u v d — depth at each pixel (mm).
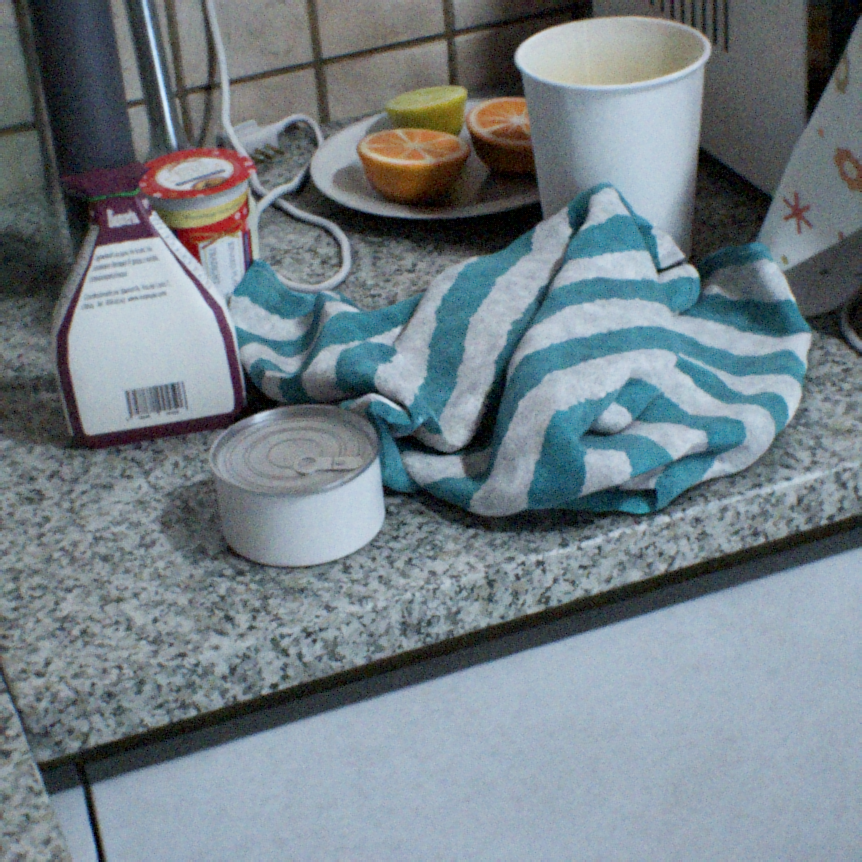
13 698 983
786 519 1099
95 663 1000
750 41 1326
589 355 1087
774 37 1295
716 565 1185
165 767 1046
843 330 1213
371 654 1037
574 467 1035
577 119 1235
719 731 1180
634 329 1122
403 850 1131
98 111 1241
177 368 1155
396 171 1368
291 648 1017
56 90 1235
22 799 917
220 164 1227
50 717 983
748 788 1210
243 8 1500
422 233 1382
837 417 1139
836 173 1175
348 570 1050
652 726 1159
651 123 1234
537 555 1049
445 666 1094
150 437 1176
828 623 1174
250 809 1079
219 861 1087
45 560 1080
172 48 1497
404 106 1451
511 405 1064
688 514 1073
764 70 1318
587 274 1163
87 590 1054
